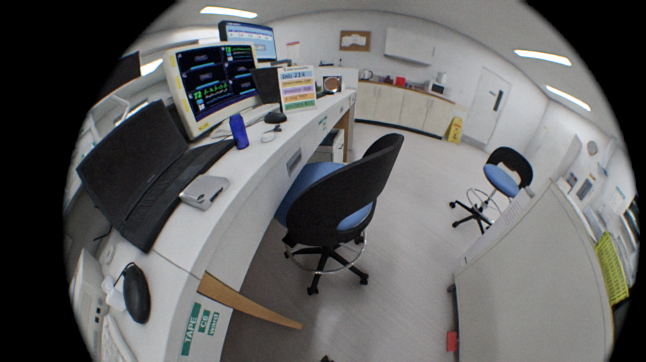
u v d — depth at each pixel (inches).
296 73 16.74
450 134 105.18
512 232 18.14
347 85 50.27
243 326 28.38
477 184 71.98
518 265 15.88
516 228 17.28
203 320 6.25
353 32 59.18
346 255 41.99
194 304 5.75
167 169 10.38
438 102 82.37
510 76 47.48
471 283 27.11
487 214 57.27
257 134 15.06
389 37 55.04
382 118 102.46
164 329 3.24
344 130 54.07
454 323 31.51
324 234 18.01
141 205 6.65
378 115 101.03
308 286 36.31
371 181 13.53
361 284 37.17
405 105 90.79
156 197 7.24
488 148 113.24
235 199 8.63
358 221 20.47
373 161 11.42
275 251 41.08
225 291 8.64
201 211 7.63
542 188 11.66
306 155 20.69
